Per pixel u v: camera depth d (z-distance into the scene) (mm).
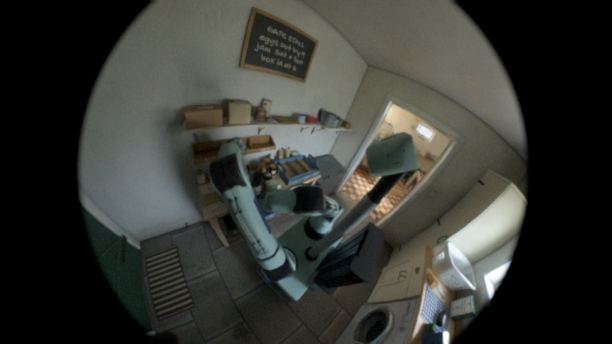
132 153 444
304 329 736
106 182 318
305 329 737
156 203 747
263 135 1214
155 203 739
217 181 269
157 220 815
